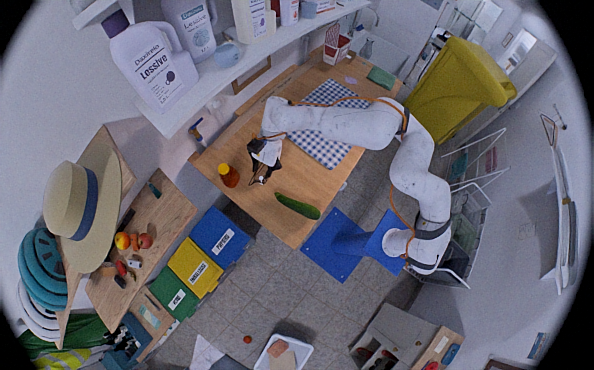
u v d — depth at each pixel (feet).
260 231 5.247
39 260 0.499
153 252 1.882
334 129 1.308
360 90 3.203
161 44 0.835
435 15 3.305
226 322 4.342
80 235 0.774
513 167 2.702
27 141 0.448
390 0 3.963
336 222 5.291
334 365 3.838
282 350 3.474
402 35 4.937
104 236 0.854
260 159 2.259
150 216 2.027
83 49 0.597
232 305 4.531
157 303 3.155
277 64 3.043
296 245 2.330
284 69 3.333
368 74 3.298
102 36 0.676
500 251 2.232
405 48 5.326
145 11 0.836
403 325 2.895
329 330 4.284
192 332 4.146
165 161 2.319
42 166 0.682
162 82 1.048
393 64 4.711
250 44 1.519
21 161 0.425
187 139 2.467
